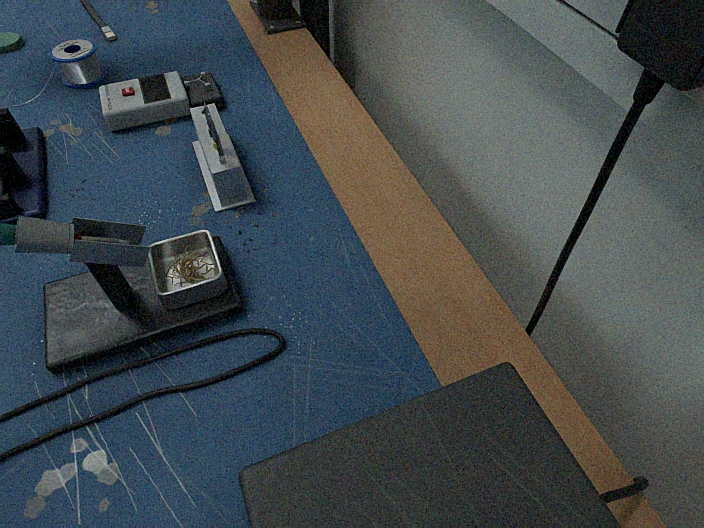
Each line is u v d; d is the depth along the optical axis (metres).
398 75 0.668
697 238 0.325
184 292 0.402
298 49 0.719
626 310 0.404
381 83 0.729
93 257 0.360
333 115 0.619
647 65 0.236
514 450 0.258
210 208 0.512
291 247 0.481
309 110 0.625
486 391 0.279
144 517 0.331
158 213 0.508
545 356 0.537
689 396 0.370
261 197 0.523
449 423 0.267
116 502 0.337
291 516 0.238
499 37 0.450
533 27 0.340
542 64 0.409
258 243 0.483
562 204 0.438
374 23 0.690
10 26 0.750
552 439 0.262
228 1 0.813
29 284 0.450
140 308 0.416
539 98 0.425
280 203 0.518
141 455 0.357
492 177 0.529
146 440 0.363
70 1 0.803
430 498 0.244
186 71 0.676
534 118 0.439
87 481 0.345
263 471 0.251
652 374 0.398
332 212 0.511
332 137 0.591
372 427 0.265
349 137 0.592
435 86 0.584
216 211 0.507
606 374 0.451
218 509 0.335
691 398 0.368
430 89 0.598
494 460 0.255
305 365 0.402
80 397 0.383
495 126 0.497
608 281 0.413
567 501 0.243
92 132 0.590
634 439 0.442
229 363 0.403
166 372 0.397
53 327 0.404
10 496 0.339
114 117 0.575
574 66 0.316
